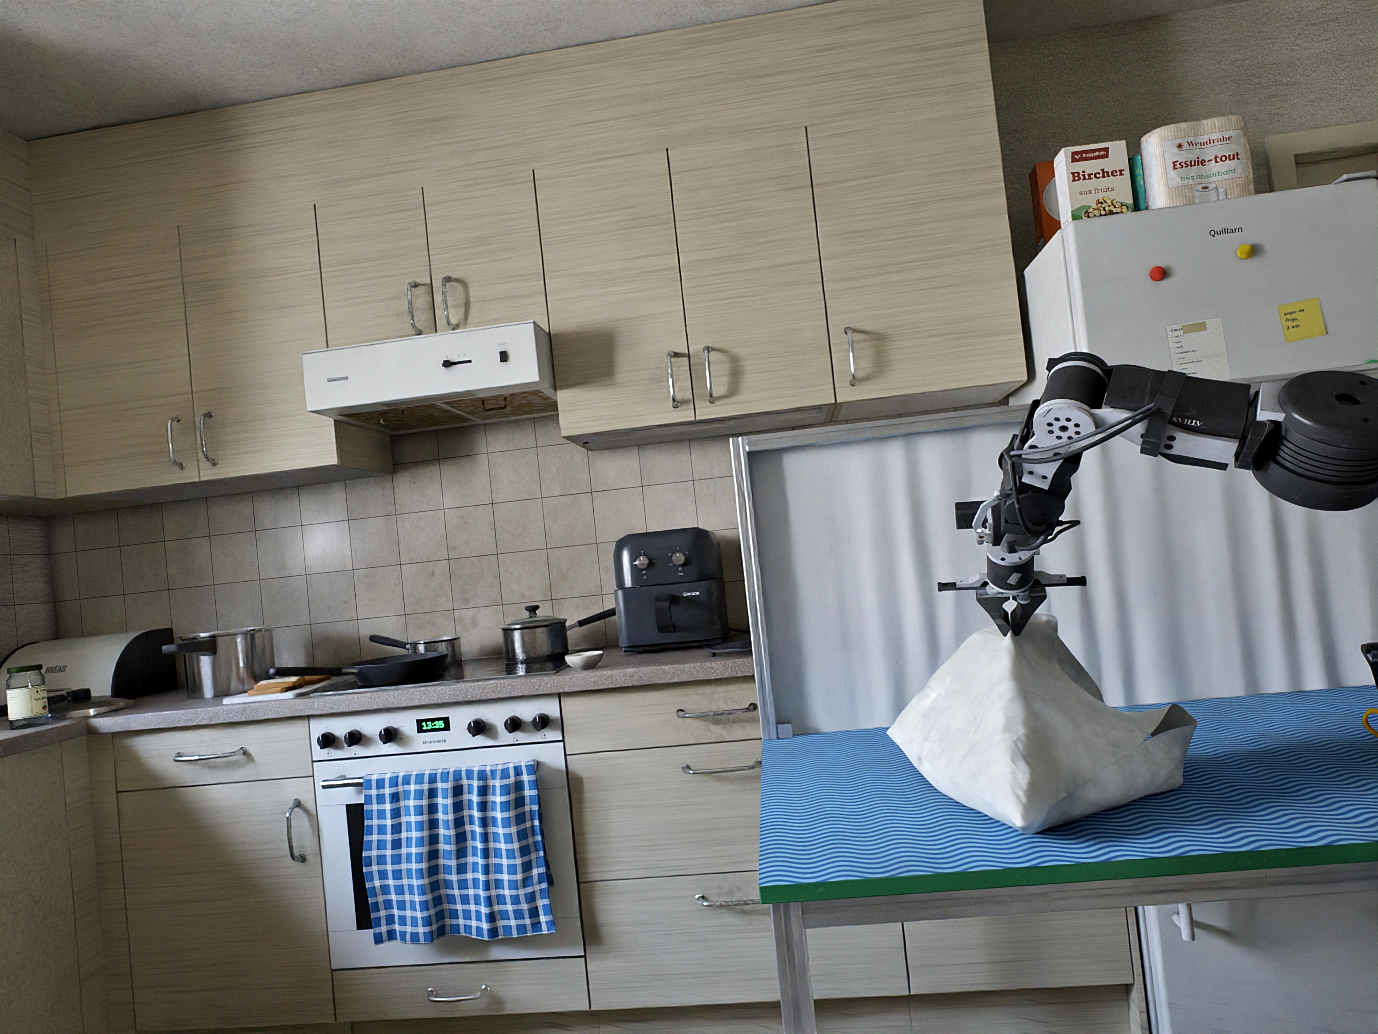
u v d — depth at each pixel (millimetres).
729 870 1955
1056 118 2482
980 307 2163
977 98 2185
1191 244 1797
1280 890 933
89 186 2454
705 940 1957
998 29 2442
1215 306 1789
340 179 2370
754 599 1733
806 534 1754
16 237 2409
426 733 2038
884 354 2187
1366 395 781
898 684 1732
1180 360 1793
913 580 1731
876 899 971
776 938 979
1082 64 2477
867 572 1743
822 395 2202
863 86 2217
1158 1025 1832
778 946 979
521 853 1931
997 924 1888
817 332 2207
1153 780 1116
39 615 2735
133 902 2114
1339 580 1664
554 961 1995
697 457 2568
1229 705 1603
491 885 1941
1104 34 2472
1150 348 1801
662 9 2198
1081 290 1820
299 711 2040
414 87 2352
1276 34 2421
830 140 2214
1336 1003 1735
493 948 2010
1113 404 847
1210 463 850
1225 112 2431
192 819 2101
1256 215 1784
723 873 1958
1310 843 930
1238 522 1683
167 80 2276
